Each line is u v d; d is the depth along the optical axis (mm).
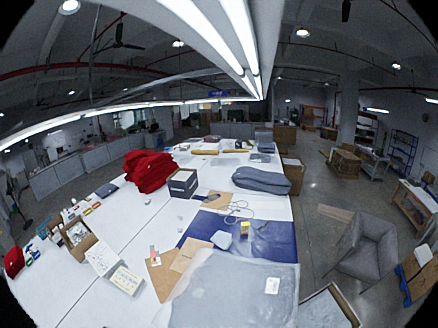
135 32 2717
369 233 902
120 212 1145
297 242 1662
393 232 615
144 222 1061
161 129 7645
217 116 13630
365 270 611
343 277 909
